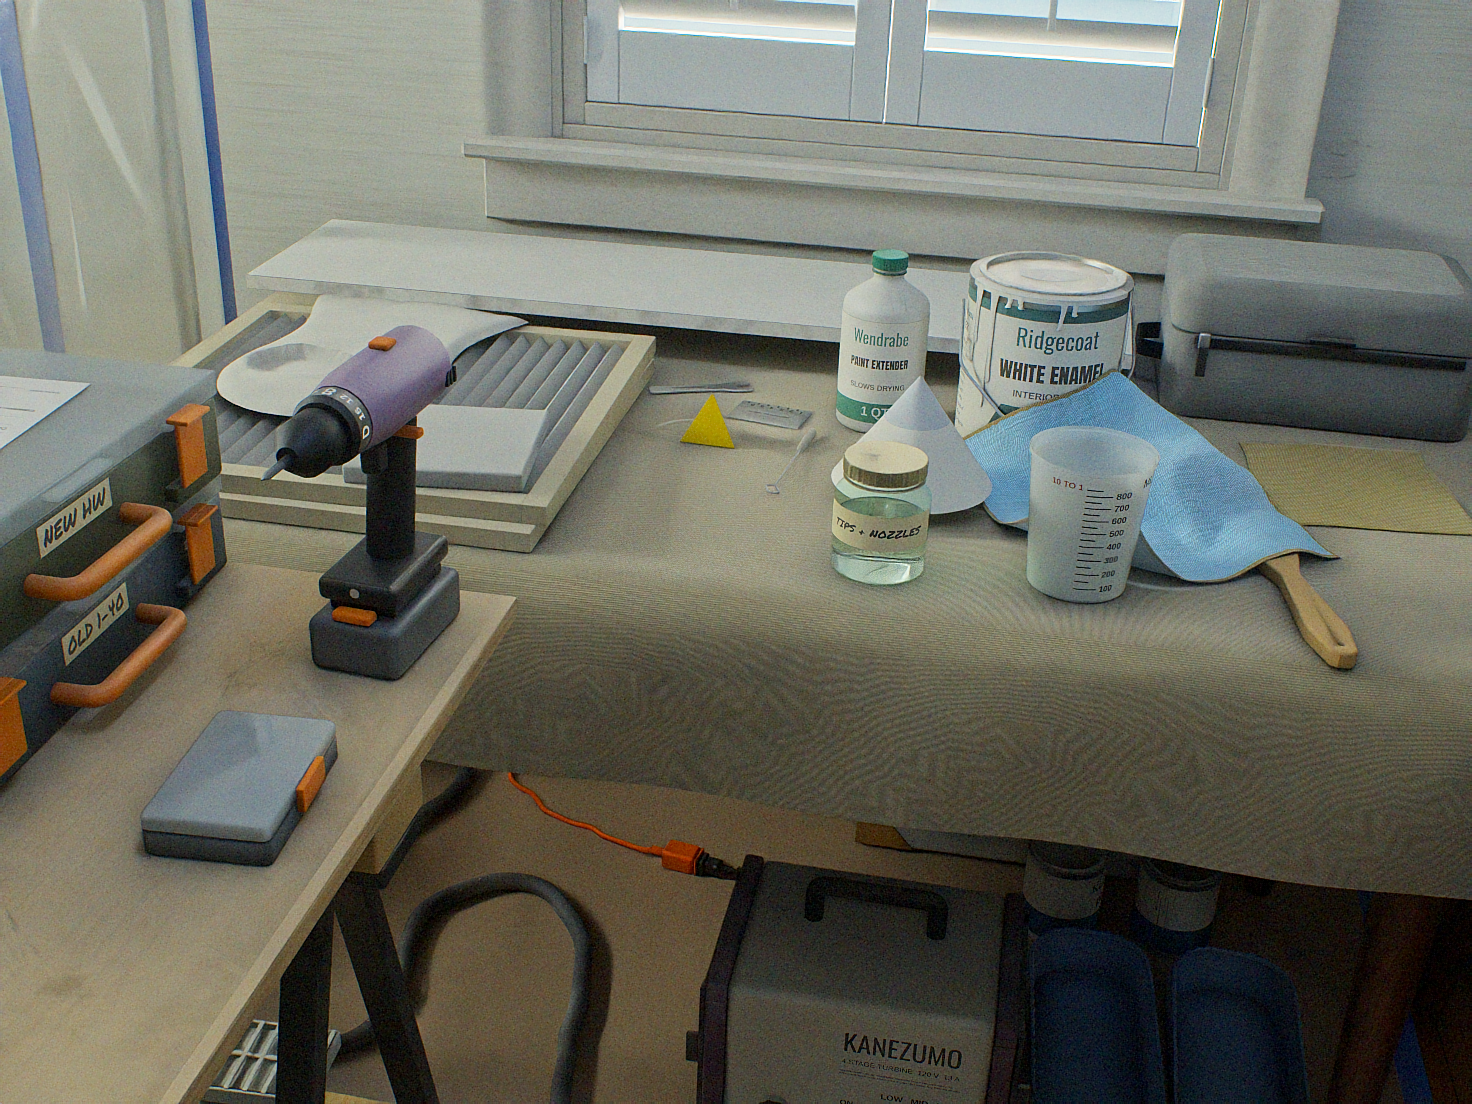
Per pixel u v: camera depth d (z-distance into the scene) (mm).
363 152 2291
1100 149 2105
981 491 1609
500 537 1517
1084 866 2264
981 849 2376
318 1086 1173
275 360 1829
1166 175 2100
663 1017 2071
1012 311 1647
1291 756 1401
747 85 2157
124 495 1207
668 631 1466
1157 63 2069
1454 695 1365
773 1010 1782
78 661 1176
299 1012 1158
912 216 2168
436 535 1295
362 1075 1964
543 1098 1941
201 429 1278
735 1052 1819
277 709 1199
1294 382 1846
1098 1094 1973
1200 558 1553
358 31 2218
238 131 2313
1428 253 1954
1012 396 1682
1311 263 1897
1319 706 1383
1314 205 2039
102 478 1176
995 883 2338
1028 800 1465
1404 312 1793
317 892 1013
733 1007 1792
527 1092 1949
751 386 1931
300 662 1260
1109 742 1424
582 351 1937
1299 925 2277
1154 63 2068
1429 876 1421
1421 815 1391
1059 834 1479
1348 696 1379
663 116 2194
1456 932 1996
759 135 2180
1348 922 2287
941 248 2179
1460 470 1776
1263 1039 2068
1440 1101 1988
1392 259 1925
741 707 1484
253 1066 1456
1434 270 1889
